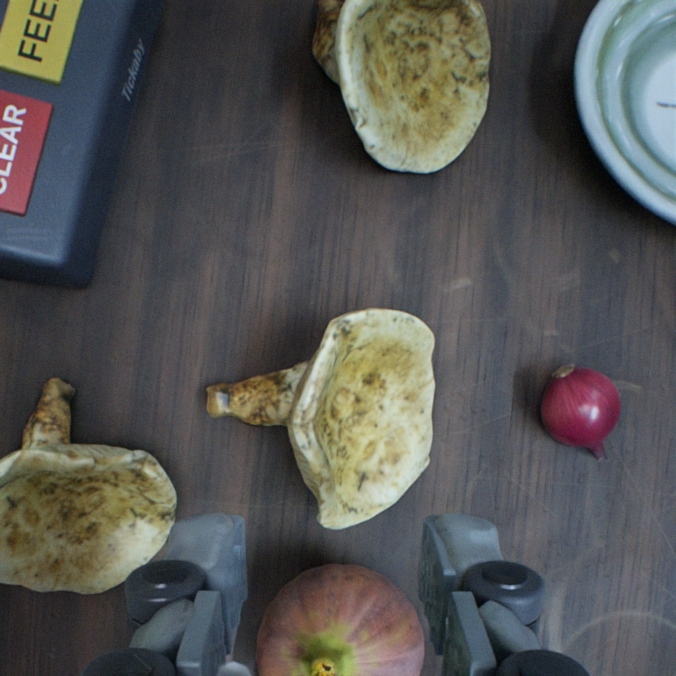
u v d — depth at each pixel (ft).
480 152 0.770
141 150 0.822
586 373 0.712
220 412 0.786
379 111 0.680
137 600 0.409
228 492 0.839
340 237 0.800
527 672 0.336
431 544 0.464
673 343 0.759
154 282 0.832
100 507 0.803
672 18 0.691
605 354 0.771
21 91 0.697
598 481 0.783
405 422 0.764
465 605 0.394
